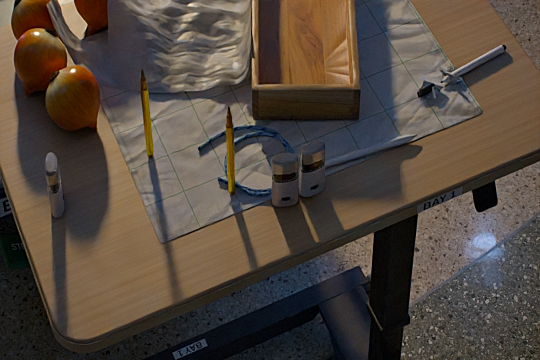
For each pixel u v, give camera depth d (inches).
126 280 62.68
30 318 104.58
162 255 63.57
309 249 63.85
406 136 67.61
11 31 73.34
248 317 100.61
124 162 67.28
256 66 68.37
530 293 105.55
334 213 65.06
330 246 64.32
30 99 70.09
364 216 64.93
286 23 72.78
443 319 104.09
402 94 69.98
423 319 104.11
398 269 85.34
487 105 69.46
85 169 67.01
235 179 65.21
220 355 99.60
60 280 62.72
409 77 70.75
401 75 70.85
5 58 72.02
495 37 72.63
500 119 68.83
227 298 105.57
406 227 82.86
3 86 70.71
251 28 73.23
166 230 64.47
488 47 72.15
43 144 68.10
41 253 63.73
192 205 65.43
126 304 61.82
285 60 71.00
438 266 107.31
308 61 70.93
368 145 67.77
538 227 109.69
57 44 69.01
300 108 68.17
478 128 68.46
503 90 70.13
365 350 98.65
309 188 65.29
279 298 105.51
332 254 108.18
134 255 63.59
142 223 64.81
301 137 68.16
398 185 66.13
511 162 67.10
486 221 110.14
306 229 64.46
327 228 64.49
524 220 110.16
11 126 68.90
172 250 63.75
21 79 69.29
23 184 66.44
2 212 85.92
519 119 68.82
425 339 102.95
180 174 66.69
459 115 68.99
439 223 110.06
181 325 104.01
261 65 70.79
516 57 71.65
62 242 64.13
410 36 72.70
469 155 67.32
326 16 73.09
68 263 63.34
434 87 69.71
